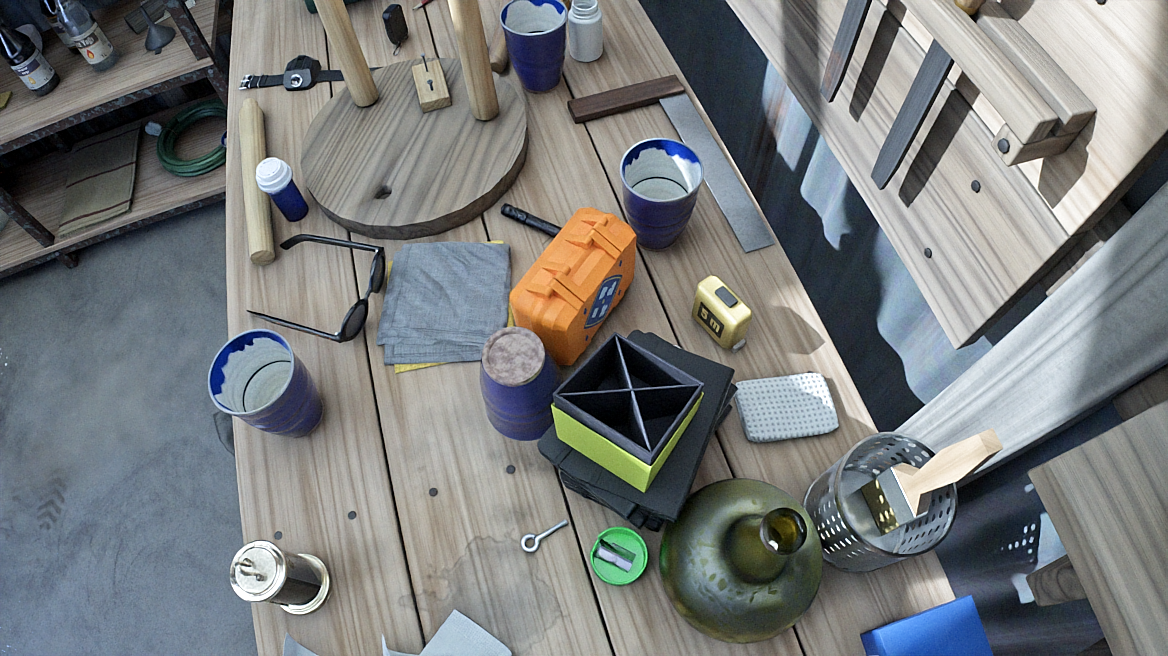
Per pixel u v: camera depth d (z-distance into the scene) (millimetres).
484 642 555
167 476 1522
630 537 597
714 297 644
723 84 1038
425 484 628
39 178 1864
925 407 585
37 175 1872
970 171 447
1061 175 365
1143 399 365
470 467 635
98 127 2024
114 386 1642
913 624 503
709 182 786
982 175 436
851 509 602
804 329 696
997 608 669
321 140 804
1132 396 374
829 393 650
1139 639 245
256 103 858
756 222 758
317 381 680
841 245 826
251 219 748
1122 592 256
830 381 668
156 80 1426
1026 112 322
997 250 443
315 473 633
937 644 493
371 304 724
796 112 825
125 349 1695
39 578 1390
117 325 1733
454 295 716
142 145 1900
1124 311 338
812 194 856
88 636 1330
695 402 532
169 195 1792
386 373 684
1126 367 346
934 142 477
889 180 507
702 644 553
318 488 626
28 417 1600
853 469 620
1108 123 318
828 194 832
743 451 636
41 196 1825
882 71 511
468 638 557
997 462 503
